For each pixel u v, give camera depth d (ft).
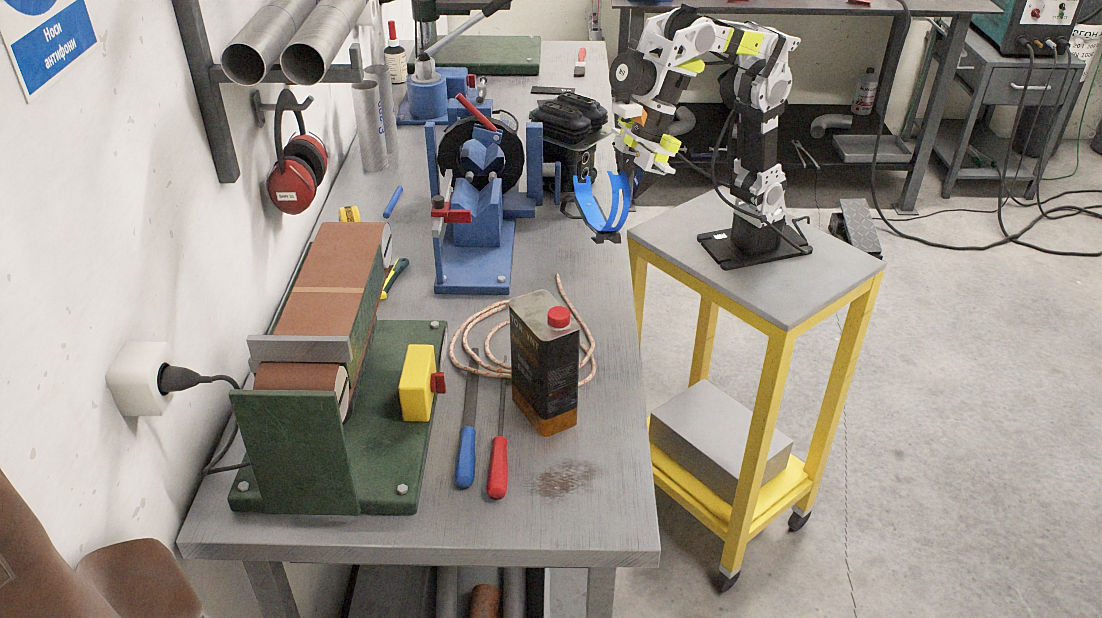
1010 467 7.842
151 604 3.330
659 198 11.835
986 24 11.138
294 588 5.419
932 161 12.766
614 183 4.645
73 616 2.637
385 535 3.657
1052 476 7.751
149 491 3.461
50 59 2.726
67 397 2.866
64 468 2.850
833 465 7.870
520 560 3.655
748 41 4.495
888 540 7.185
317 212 5.865
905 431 8.220
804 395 8.631
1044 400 8.567
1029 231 11.174
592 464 3.987
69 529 2.881
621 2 9.734
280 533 3.662
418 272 5.250
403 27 8.975
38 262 2.694
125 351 3.213
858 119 12.228
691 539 7.200
